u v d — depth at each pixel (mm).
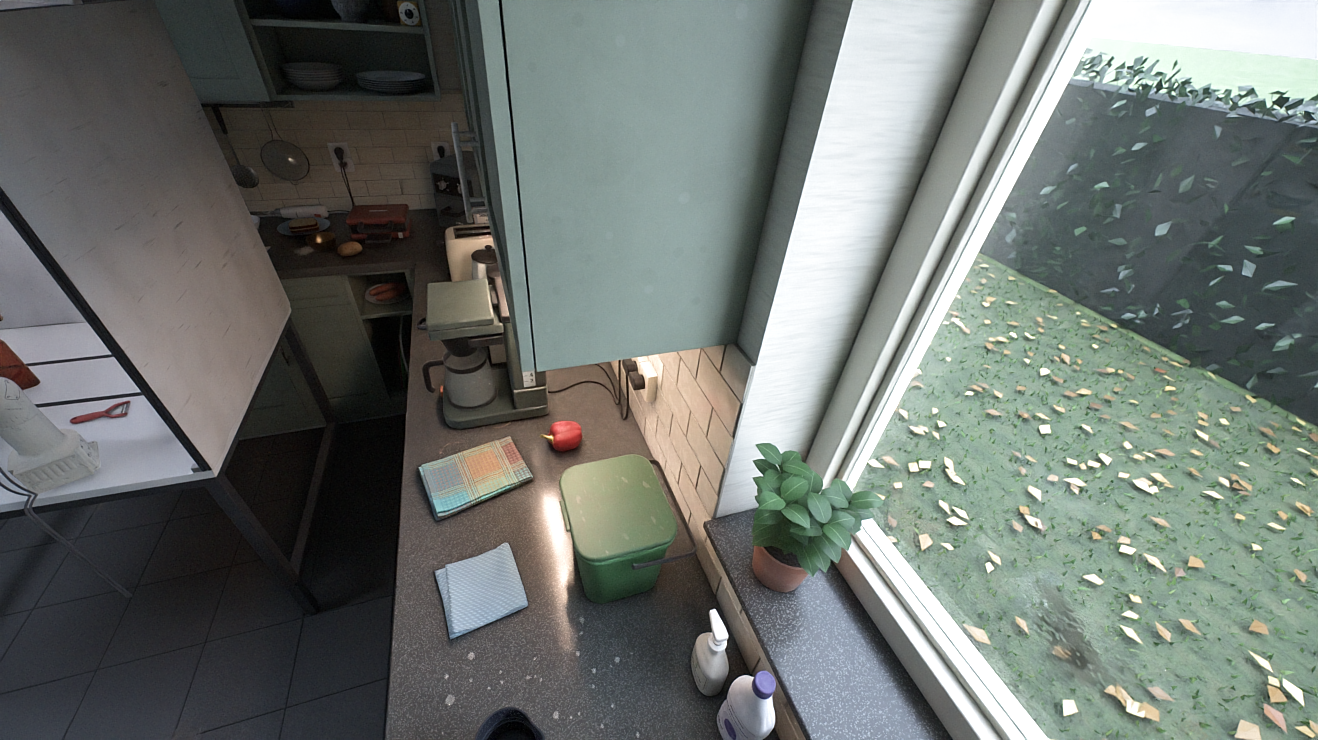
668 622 948
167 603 1782
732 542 902
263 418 2304
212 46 1685
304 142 2182
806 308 672
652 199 567
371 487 2235
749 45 498
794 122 549
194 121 1417
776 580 806
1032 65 483
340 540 2020
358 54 2049
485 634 909
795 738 754
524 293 591
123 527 2003
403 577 983
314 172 2263
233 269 1511
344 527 2068
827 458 851
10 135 844
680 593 995
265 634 1721
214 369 1337
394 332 2847
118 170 1086
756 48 501
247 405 1492
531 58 446
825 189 562
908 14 469
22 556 1882
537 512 1124
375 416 2570
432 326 1094
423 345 1595
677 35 472
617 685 857
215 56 1702
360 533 2051
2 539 1930
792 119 552
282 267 1937
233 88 1762
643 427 1317
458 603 938
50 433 1184
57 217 913
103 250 1016
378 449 2413
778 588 824
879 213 609
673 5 455
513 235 543
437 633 905
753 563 854
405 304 2246
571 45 449
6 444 1294
